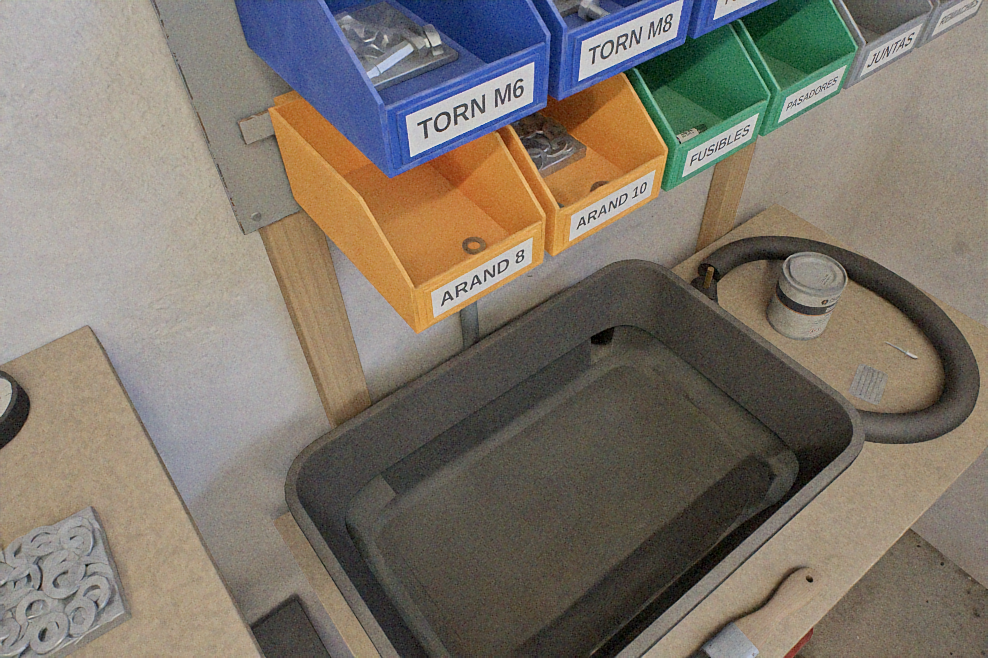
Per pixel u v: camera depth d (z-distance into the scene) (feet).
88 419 1.512
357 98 1.079
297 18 1.118
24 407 1.508
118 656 1.188
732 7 1.412
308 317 2.021
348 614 2.262
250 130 1.508
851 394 2.767
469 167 1.583
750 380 2.434
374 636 1.769
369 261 1.433
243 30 1.370
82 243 1.577
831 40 1.891
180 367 1.952
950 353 2.777
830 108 3.528
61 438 1.481
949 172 4.151
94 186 1.521
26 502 1.384
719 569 1.857
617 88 1.599
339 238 1.529
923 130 4.155
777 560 2.338
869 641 5.205
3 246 1.477
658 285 2.625
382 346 2.443
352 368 2.275
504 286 2.685
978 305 4.399
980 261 4.256
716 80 1.813
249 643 1.195
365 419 2.204
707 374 2.578
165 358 1.903
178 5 1.308
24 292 1.561
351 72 1.050
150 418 1.993
